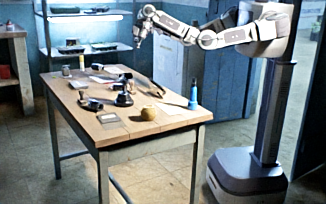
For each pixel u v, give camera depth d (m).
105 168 1.242
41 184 2.134
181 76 2.957
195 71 3.015
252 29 1.432
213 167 2.008
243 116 3.254
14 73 3.240
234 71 2.982
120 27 3.952
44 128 2.924
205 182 2.202
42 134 2.811
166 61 3.140
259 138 1.945
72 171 2.287
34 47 3.497
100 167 1.228
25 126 2.953
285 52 1.687
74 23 3.639
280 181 1.851
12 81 3.012
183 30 1.482
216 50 2.818
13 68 3.320
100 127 1.260
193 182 1.566
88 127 1.258
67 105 1.468
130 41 4.088
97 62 3.945
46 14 2.993
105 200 1.295
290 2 1.595
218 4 2.626
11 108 3.346
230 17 1.840
